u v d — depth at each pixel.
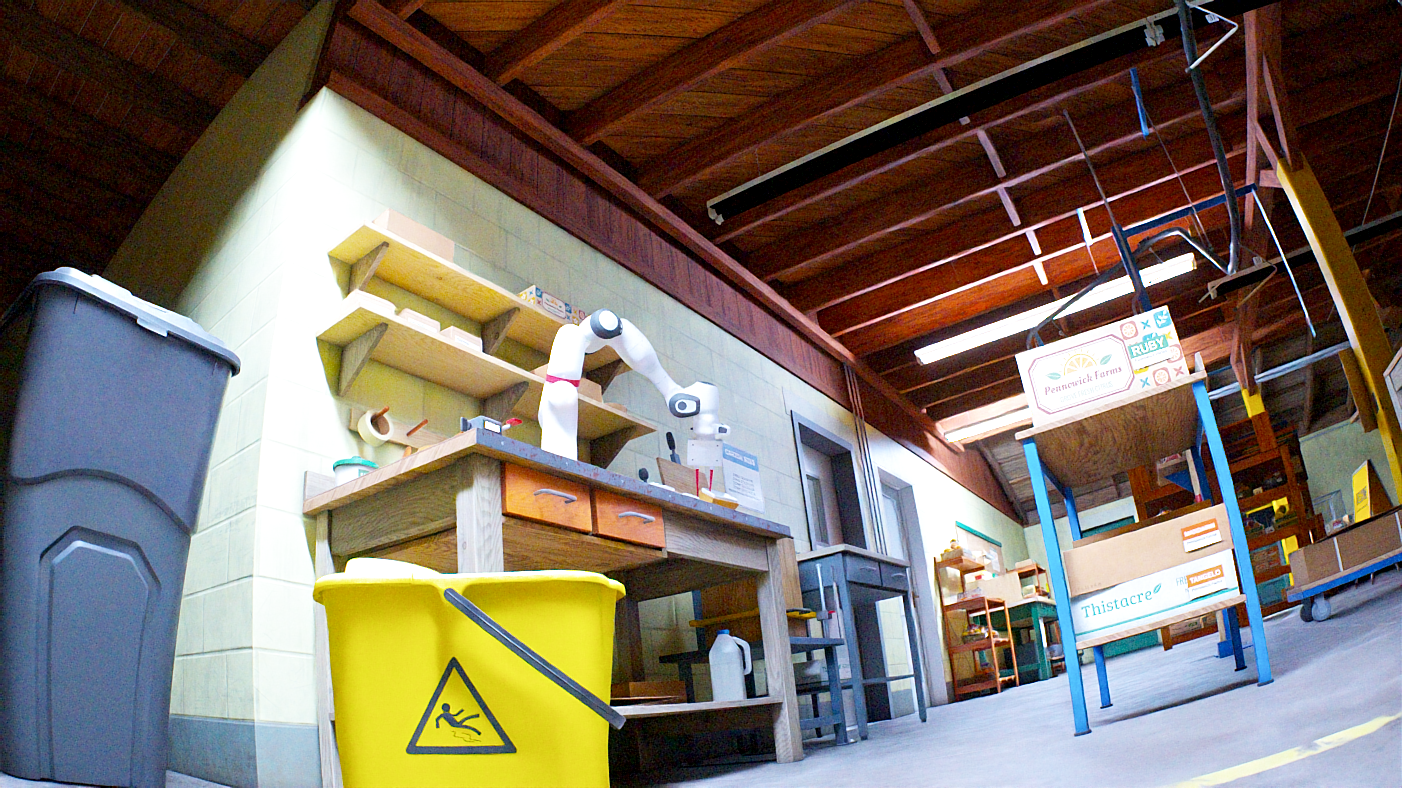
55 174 3.839
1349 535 2.577
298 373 2.264
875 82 3.774
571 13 3.274
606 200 4.283
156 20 2.967
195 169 3.576
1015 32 3.401
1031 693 4.709
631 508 2.200
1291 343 8.570
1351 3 3.172
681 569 3.034
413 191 2.935
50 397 1.319
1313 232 3.435
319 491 2.173
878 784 1.478
